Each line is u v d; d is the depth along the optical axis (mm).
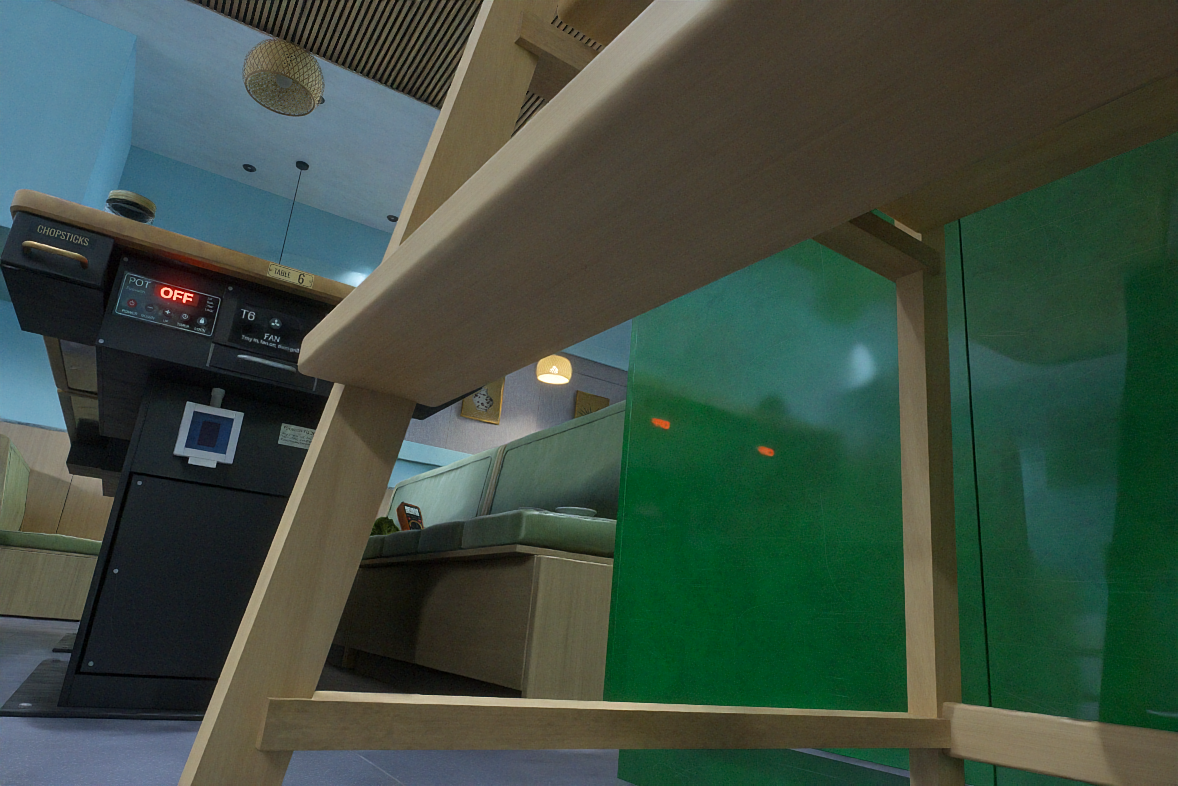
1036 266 696
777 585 876
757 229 173
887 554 760
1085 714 579
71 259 1142
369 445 324
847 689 764
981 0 108
